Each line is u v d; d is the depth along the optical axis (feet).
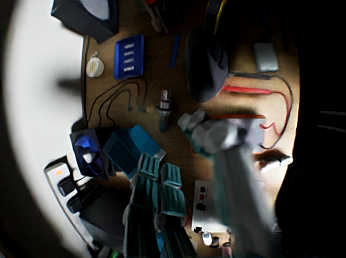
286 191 3.517
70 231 0.697
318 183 2.084
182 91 0.713
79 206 0.730
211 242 1.087
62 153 0.737
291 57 0.477
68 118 0.776
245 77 0.607
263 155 0.726
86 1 0.300
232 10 0.461
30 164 0.452
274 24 0.424
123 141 0.575
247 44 0.531
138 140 0.687
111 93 0.804
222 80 0.561
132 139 0.645
